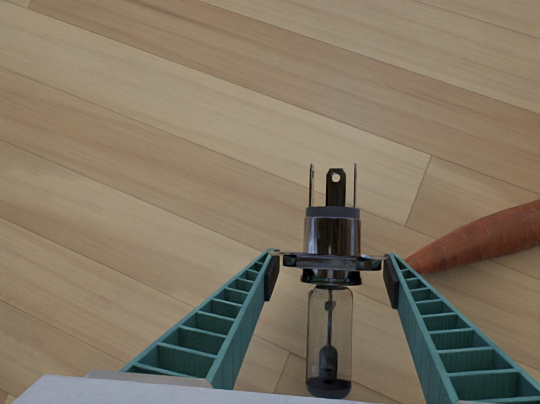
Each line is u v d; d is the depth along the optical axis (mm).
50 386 71
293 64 265
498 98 248
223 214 254
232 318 123
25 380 250
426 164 246
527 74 249
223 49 272
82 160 270
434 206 242
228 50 272
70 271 259
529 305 228
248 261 248
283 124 260
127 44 280
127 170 265
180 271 251
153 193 261
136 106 272
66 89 280
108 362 247
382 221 244
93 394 69
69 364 249
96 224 262
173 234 255
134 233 258
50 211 266
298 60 266
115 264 256
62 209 266
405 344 231
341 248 164
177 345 118
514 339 226
